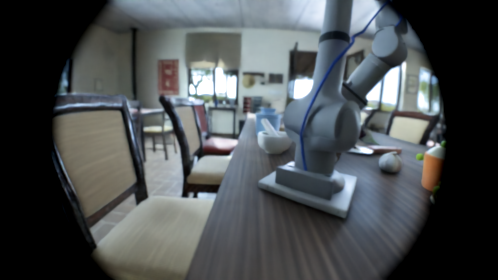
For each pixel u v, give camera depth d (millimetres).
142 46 4303
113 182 547
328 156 256
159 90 4517
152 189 1714
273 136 453
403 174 353
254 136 738
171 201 716
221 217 207
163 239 501
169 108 894
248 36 4219
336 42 239
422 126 1018
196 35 4223
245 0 2918
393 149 523
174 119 921
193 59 4343
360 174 354
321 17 3343
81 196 417
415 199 244
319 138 241
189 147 1008
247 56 4321
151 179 1936
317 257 150
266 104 4449
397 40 310
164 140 2535
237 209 225
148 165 2354
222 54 4307
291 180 261
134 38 4032
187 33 4176
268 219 207
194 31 4214
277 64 4345
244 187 285
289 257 151
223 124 4691
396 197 255
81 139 449
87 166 456
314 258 149
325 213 220
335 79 246
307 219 208
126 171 620
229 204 235
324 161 256
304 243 169
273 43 4241
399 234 171
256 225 195
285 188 262
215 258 147
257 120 711
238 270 136
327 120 226
